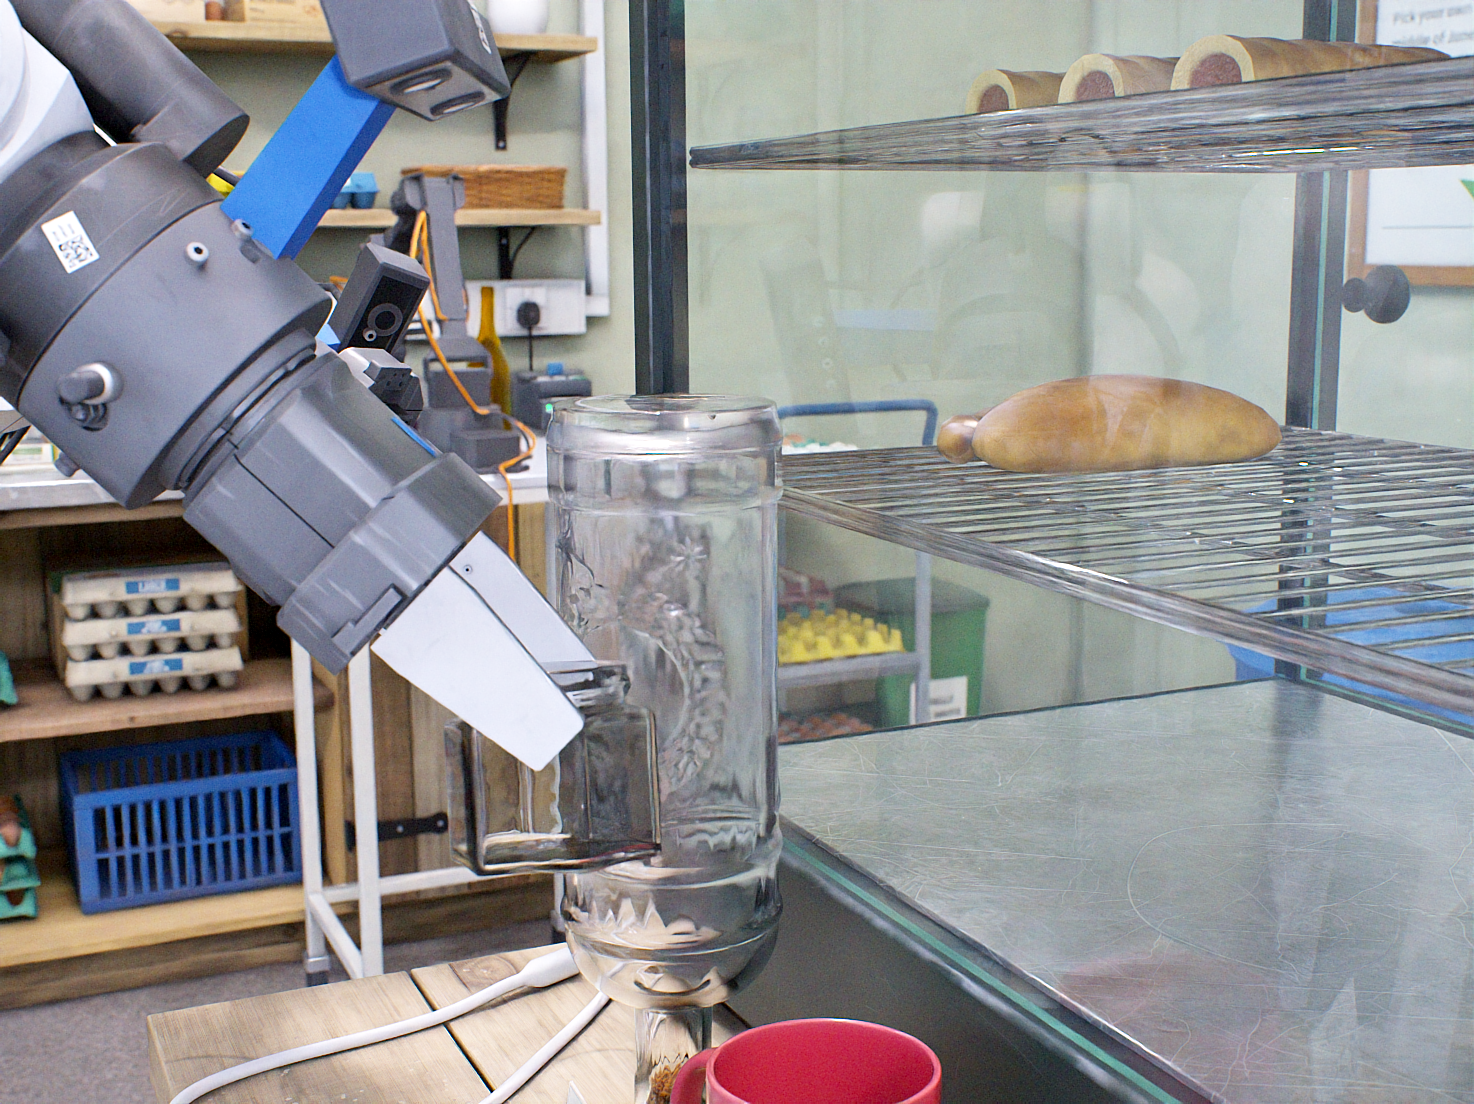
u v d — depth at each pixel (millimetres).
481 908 3421
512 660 524
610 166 3865
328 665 515
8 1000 3091
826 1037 667
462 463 593
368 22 475
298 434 509
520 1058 857
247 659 3469
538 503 3279
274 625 3709
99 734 3598
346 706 3191
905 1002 711
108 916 3209
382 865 3263
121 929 3148
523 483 2630
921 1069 644
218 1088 830
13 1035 2989
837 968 763
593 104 3785
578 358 3902
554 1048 857
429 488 528
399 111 3665
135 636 3173
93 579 3144
